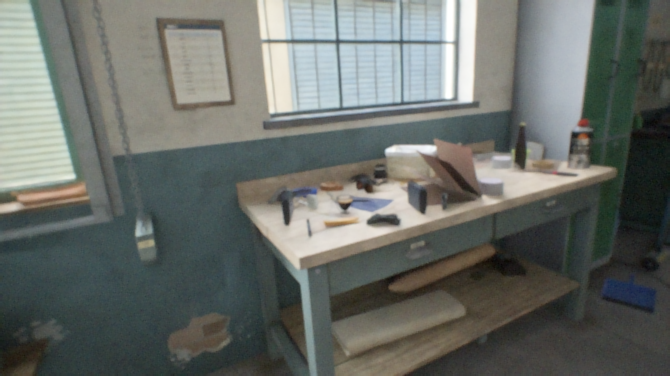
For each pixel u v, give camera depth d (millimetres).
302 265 1037
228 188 1636
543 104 2219
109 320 1515
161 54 1405
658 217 2738
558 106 2141
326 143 1824
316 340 1166
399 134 2029
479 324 1649
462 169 1521
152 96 1420
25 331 1382
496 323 1649
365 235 1153
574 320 1995
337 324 1615
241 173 1650
